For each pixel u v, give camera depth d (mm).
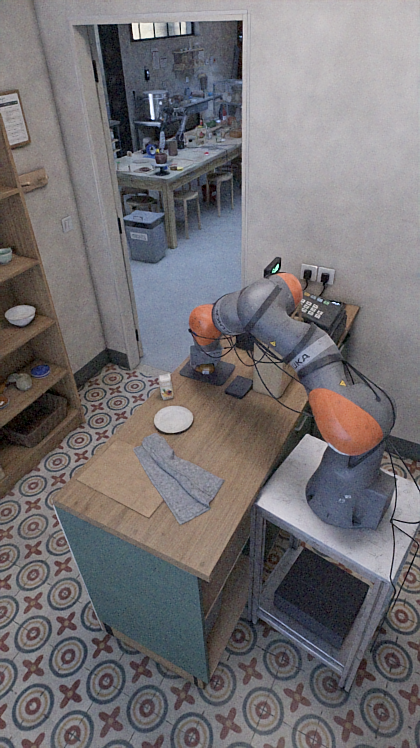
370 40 1733
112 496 1465
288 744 1703
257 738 1719
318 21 1775
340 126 1940
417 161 1880
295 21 1809
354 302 2355
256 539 1633
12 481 2665
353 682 1852
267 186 2231
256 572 1761
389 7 1655
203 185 6576
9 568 2281
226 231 5662
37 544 2380
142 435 1679
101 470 1550
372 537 1408
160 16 2028
